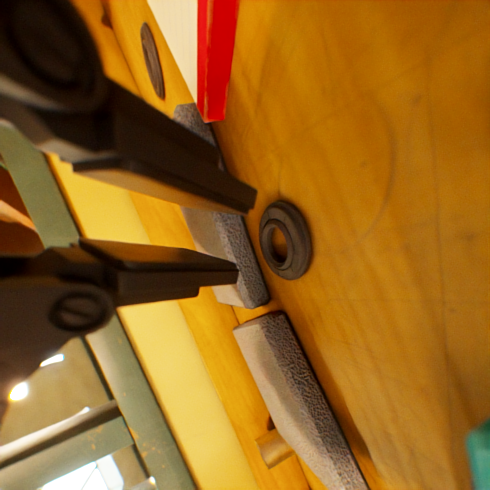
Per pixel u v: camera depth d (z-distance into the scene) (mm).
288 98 73
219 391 280
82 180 272
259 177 108
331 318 100
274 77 75
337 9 50
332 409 138
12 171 249
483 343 51
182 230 280
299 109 71
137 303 52
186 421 286
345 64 53
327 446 130
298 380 134
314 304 109
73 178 270
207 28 79
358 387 103
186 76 111
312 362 137
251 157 107
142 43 170
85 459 251
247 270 145
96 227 273
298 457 294
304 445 159
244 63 85
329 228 79
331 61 56
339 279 85
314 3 54
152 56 165
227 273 62
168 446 272
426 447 79
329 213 77
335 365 114
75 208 269
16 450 279
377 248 65
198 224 184
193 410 289
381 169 56
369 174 59
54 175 264
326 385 132
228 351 285
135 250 52
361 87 52
